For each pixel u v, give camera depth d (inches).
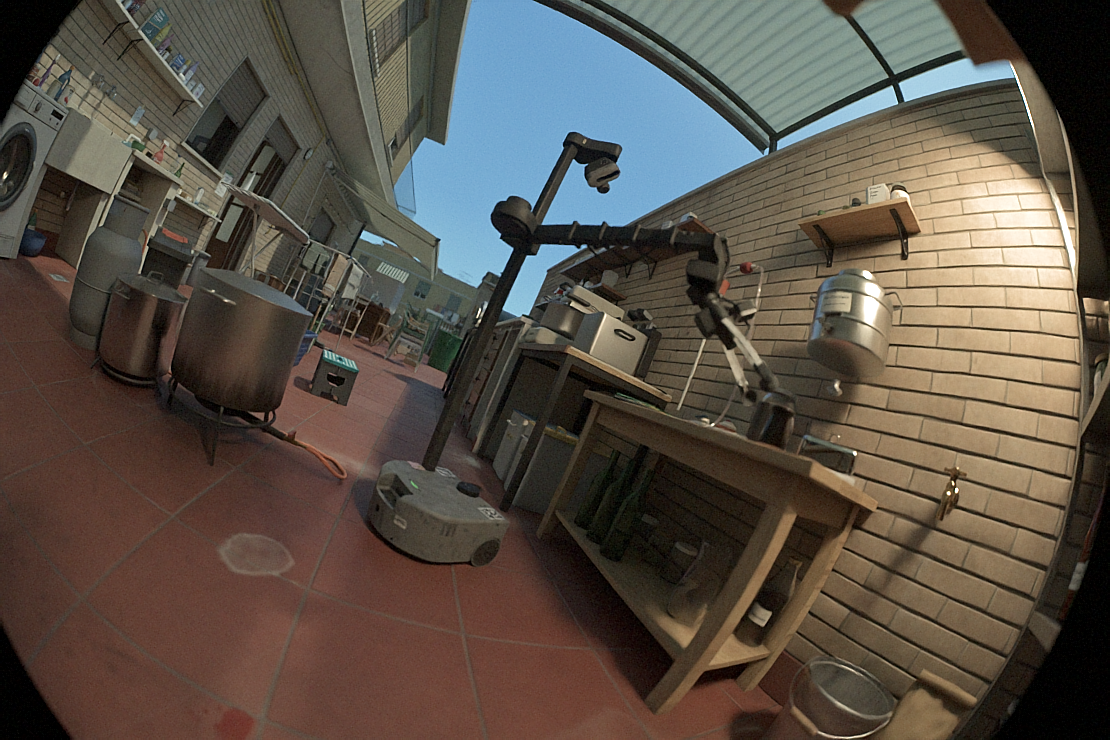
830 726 10.29
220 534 20.26
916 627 13.43
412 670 18.65
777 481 22.29
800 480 20.63
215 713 7.15
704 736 17.39
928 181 22.62
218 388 27.82
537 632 28.90
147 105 43.52
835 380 21.59
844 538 24.73
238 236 156.75
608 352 64.50
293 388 67.87
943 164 19.48
